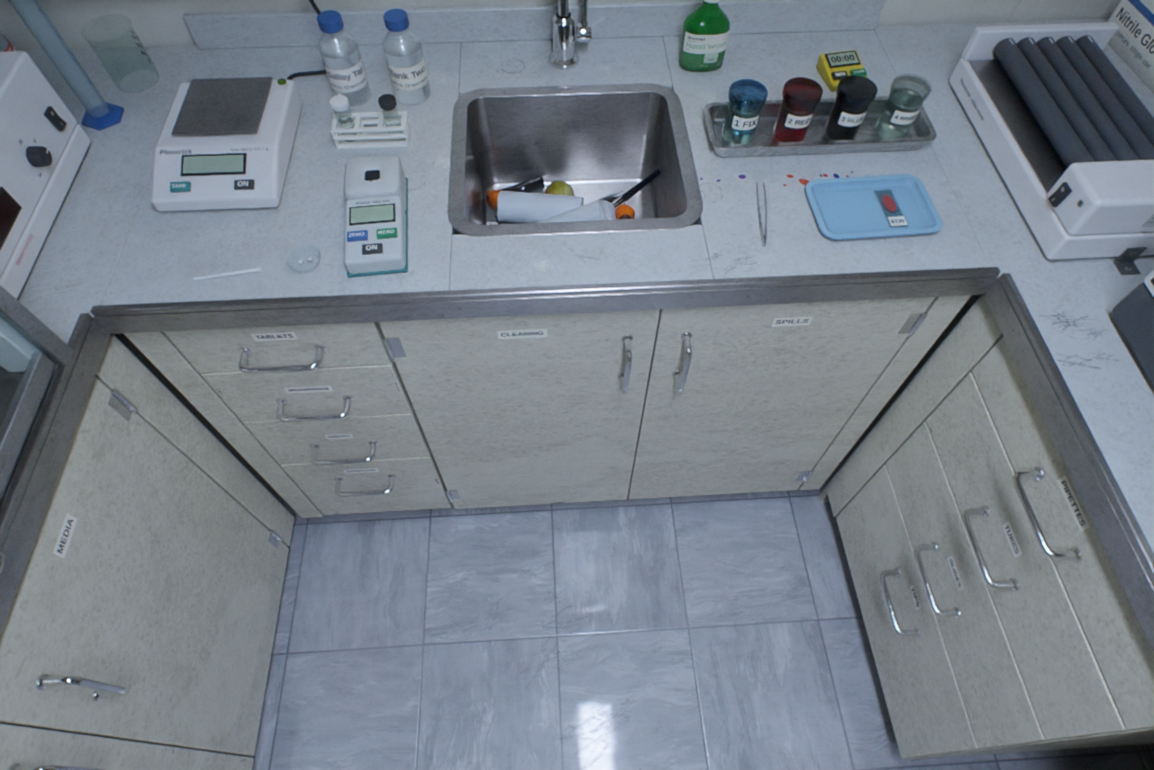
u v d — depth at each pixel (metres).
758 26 1.250
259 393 1.124
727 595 1.612
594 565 1.647
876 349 1.127
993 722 1.043
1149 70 1.180
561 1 1.118
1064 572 0.880
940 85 1.186
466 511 1.716
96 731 0.899
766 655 1.543
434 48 1.231
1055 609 0.899
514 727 1.463
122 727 0.951
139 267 0.957
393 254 0.933
